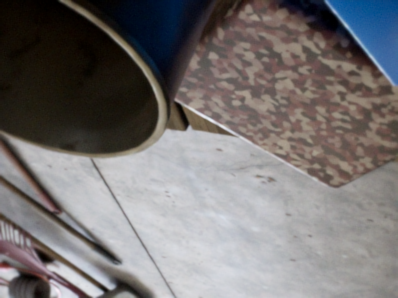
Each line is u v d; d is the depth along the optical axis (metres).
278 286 3.058
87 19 0.380
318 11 0.420
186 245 3.021
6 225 3.190
